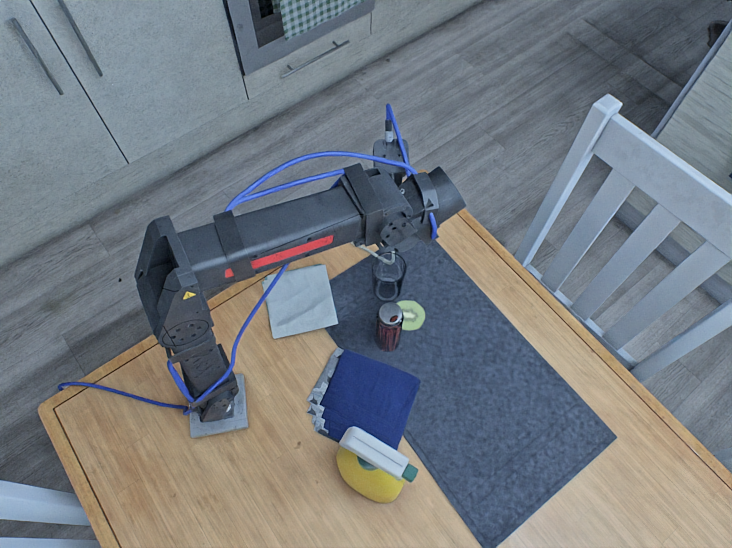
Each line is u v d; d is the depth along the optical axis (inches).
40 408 35.53
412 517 32.54
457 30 97.21
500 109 88.26
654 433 35.07
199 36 67.37
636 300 72.26
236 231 20.98
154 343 37.65
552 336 38.15
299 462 33.95
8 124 59.75
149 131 72.80
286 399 35.81
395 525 32.33
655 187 35.97
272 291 39.17
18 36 54.07
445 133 85.68
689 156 61.30
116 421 35.00
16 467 61.36
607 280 45.24
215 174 81.29
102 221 77.09
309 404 35.67
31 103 59.74
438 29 97.27
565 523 32.49
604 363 37.26
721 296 71.39
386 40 91.55
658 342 69.47
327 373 36.39
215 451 34.20
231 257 20.50
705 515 32.80
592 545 31.95
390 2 85.12
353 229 23.22
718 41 52.63
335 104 88.32
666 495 33.31
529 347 37.57
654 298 42.08
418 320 37.07
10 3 51.57
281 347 37.52
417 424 34.99
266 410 35.45
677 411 65.31
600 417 35.51
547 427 35.00
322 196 22.97
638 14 99.92
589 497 33.20
